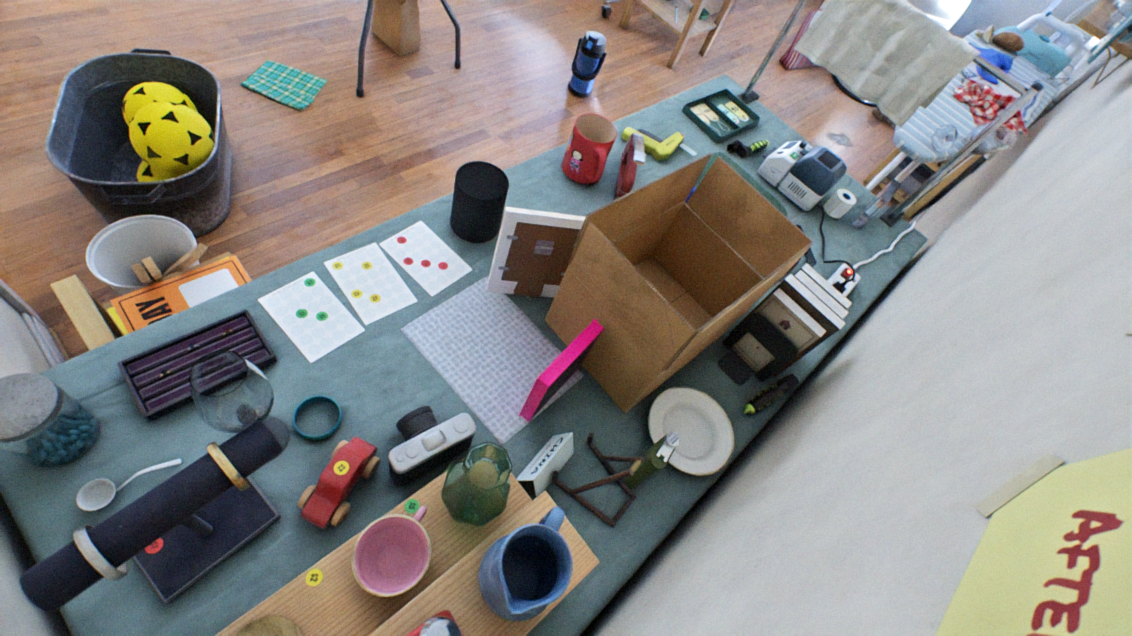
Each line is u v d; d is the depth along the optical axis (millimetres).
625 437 927
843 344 1222
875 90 1329
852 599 341
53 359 1350
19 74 1892
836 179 1325
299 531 731
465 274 1021
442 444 758
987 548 282
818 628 344
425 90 2386
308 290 921
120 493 703
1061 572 232
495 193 986
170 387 773
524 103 2513
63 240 1619
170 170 1543
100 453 721
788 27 1409
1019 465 323
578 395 947
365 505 768
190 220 1661
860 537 401
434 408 869
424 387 883
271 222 1833
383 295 952
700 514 894
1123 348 341
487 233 1051
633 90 2794
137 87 1668
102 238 1416
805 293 947
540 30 2870
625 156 1252
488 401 898
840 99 3305
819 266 1292
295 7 2461
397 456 732
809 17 3089
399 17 2327
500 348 956
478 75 2536
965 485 350
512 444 870
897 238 1420
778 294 949
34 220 1629
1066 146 1126
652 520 862
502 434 874
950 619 260
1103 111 1133
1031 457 320
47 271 1559
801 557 452
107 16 2141
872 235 1411
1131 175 624
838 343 1294
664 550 878
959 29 3939
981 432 392
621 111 2671
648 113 1446
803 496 575
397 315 940
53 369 759
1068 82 2204
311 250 1815
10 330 1212
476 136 2313
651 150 1342
